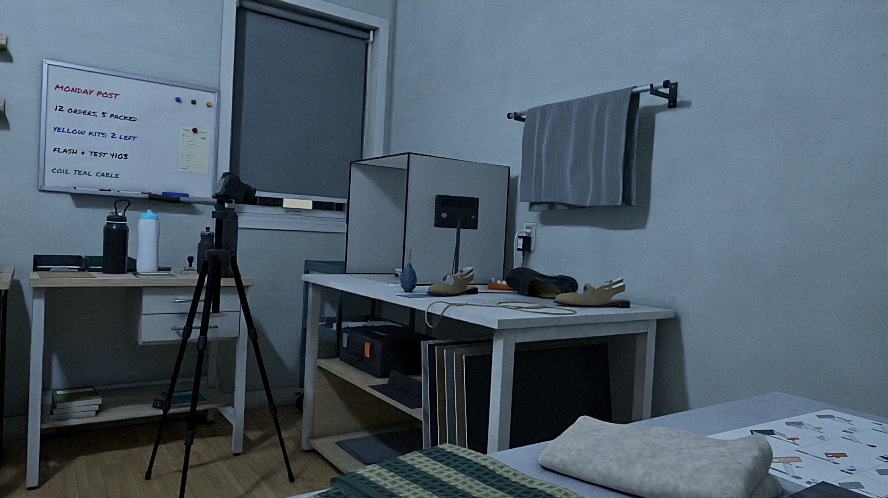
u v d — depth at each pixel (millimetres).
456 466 491
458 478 467
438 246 2298
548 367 1761
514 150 2554
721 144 1783
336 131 3379
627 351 2042
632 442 511
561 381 1785
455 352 1682
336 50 3358
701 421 690
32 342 2033
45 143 2517
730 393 1738
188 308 2310
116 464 2307
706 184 1819
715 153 1798
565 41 2325
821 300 1546
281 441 2190
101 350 2682
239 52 3055
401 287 2155
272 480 2236
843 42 1521
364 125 3511
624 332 1752
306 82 3265
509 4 2609
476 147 2775
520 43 2542
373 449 2417
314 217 3403
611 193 1967
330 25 3283
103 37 2626
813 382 1556
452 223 2150
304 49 3251
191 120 2840
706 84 1829
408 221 2215
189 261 2648
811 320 1564
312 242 3229
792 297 1605
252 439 2651
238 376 2438
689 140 1871
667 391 1910
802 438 645
